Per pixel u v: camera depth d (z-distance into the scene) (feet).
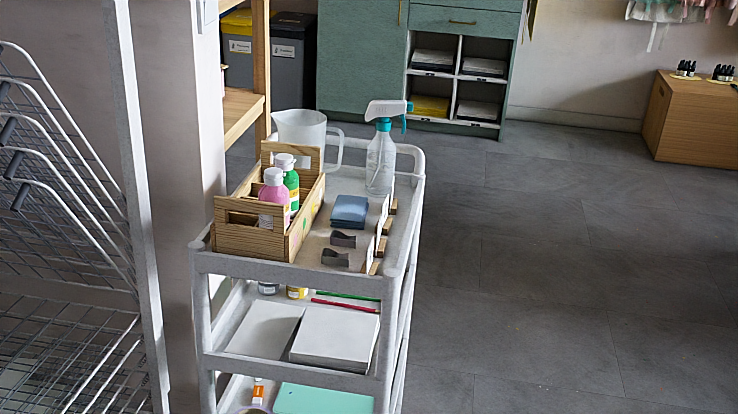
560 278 8.763
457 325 7.769
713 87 12.132
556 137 13.207
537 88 13.631
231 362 4.203
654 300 8.439
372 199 4.741
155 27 3.913
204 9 3.926
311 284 3.828
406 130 13.089
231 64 13.058
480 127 12.917
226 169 11.092
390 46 12.262
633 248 9.554
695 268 9.170
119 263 4.756
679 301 8.451
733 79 12.672
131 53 3.716
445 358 7.250
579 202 10.746
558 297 8.380
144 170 4.048
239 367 4.211
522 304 8.206
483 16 11.748
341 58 12.519
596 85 13.406
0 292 4.481
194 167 4.296
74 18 3.972
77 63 4.102
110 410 4.496
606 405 6.758
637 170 12.002
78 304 4.417
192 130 4.178
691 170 12.137
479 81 13.693
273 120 13.162
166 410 4.738
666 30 12.592
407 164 11.674
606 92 13.436
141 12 3.886
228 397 4.928
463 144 12.620
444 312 7.975
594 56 13.161
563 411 6.651
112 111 4.212
